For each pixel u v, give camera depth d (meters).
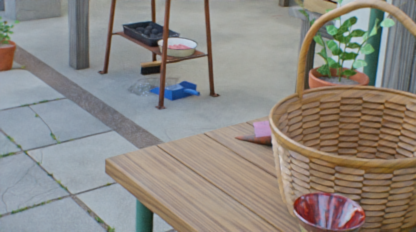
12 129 3.607
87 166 3.277
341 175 1.185
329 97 1.482
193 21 5.802
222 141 1.602
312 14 2.993
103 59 4.746
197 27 5.640
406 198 1.224
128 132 3.669
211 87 4.222
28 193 3.015
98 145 3.493
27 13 5.485
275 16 6.122
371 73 2.203
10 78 4.288
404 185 1.199
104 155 3.394
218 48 5.147
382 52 2.376
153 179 1.412
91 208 2.929
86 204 2.957
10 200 2.953
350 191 1.192
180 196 1.355
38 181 3.118
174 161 1.492
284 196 1.310
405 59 2.248
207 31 4.122
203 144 1.581
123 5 6.144
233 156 1.533
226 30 5.611
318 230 1.071
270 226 1.274
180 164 1.481
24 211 2.877
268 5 6.484
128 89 4.251
